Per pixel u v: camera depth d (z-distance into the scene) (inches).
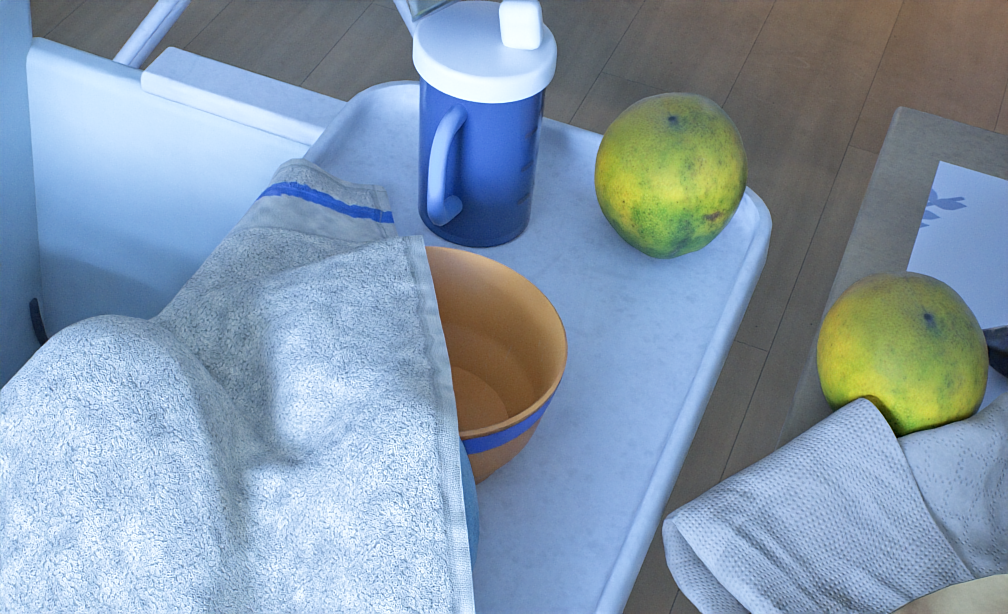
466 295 33.93
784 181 98.78
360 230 36.65
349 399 29.73
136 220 43.27
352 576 27.48
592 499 31.96
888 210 40.53
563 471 32.45
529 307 33.23
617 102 103.53
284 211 36.17
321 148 38.62
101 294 44.77
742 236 38.39
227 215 42.15
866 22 113.10
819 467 31.88
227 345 32.28
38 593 27.90
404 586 27.11
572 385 34.27
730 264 37.64
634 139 36.33
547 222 38.23
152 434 28.49
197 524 28.13
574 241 37.79
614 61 106.98
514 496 31.85
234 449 29.76
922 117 43.67
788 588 30.69
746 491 31.59
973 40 112.46
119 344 29.04
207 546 28.08
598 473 32.48
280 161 40.87
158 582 27.73
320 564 28.03
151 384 28.86
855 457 32.00
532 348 33.11
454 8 37.04
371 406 28.97
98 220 43.72
